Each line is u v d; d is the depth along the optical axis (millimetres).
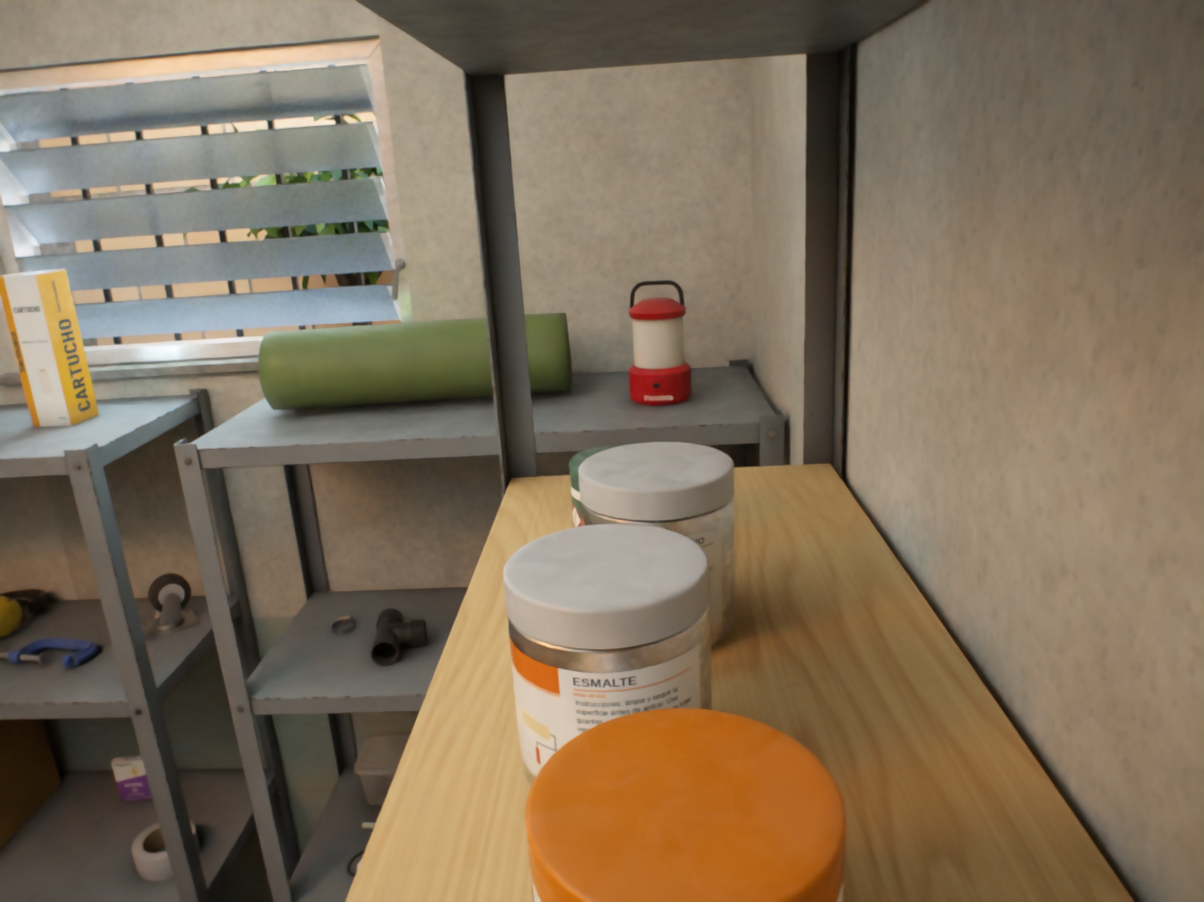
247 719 1427
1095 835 420
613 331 1616
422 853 421
